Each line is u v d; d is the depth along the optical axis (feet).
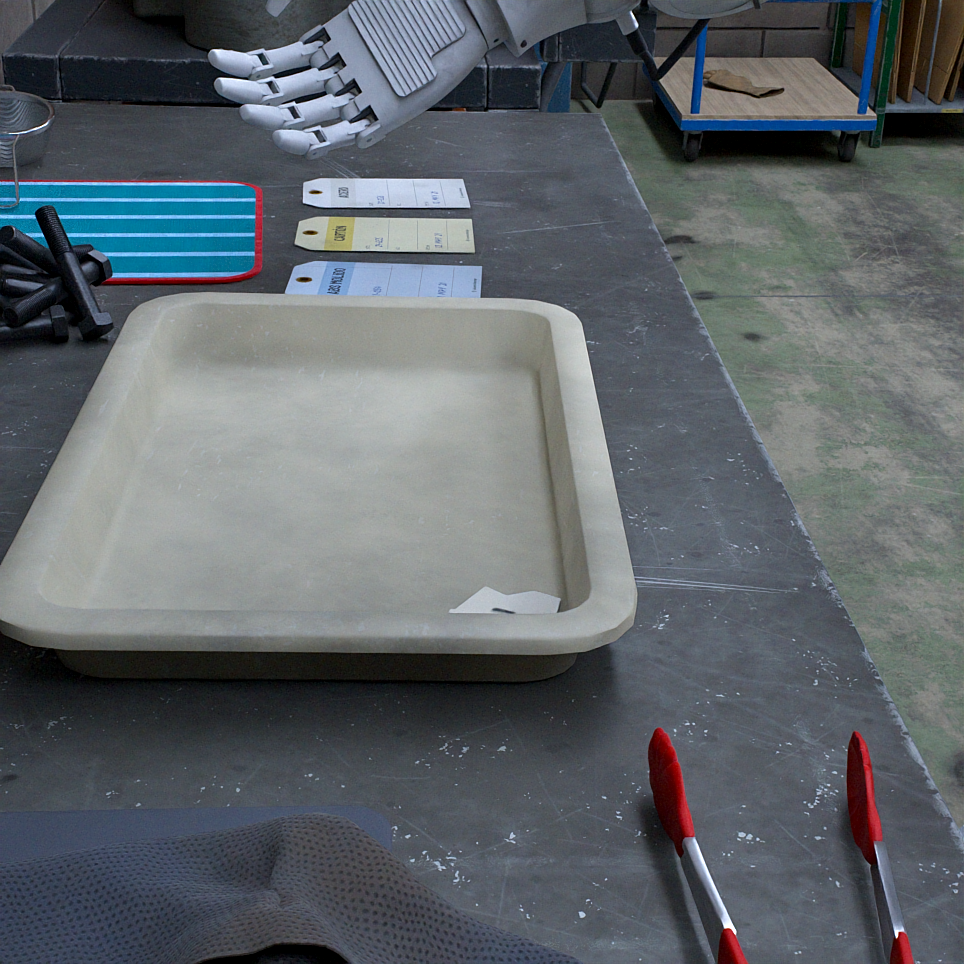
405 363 2.947
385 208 3.873
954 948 1.637
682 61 16.969
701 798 1.839
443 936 1.573
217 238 3.601
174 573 2.243
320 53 3.367
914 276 12.446
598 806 1.821
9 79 4.973
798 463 9.395
